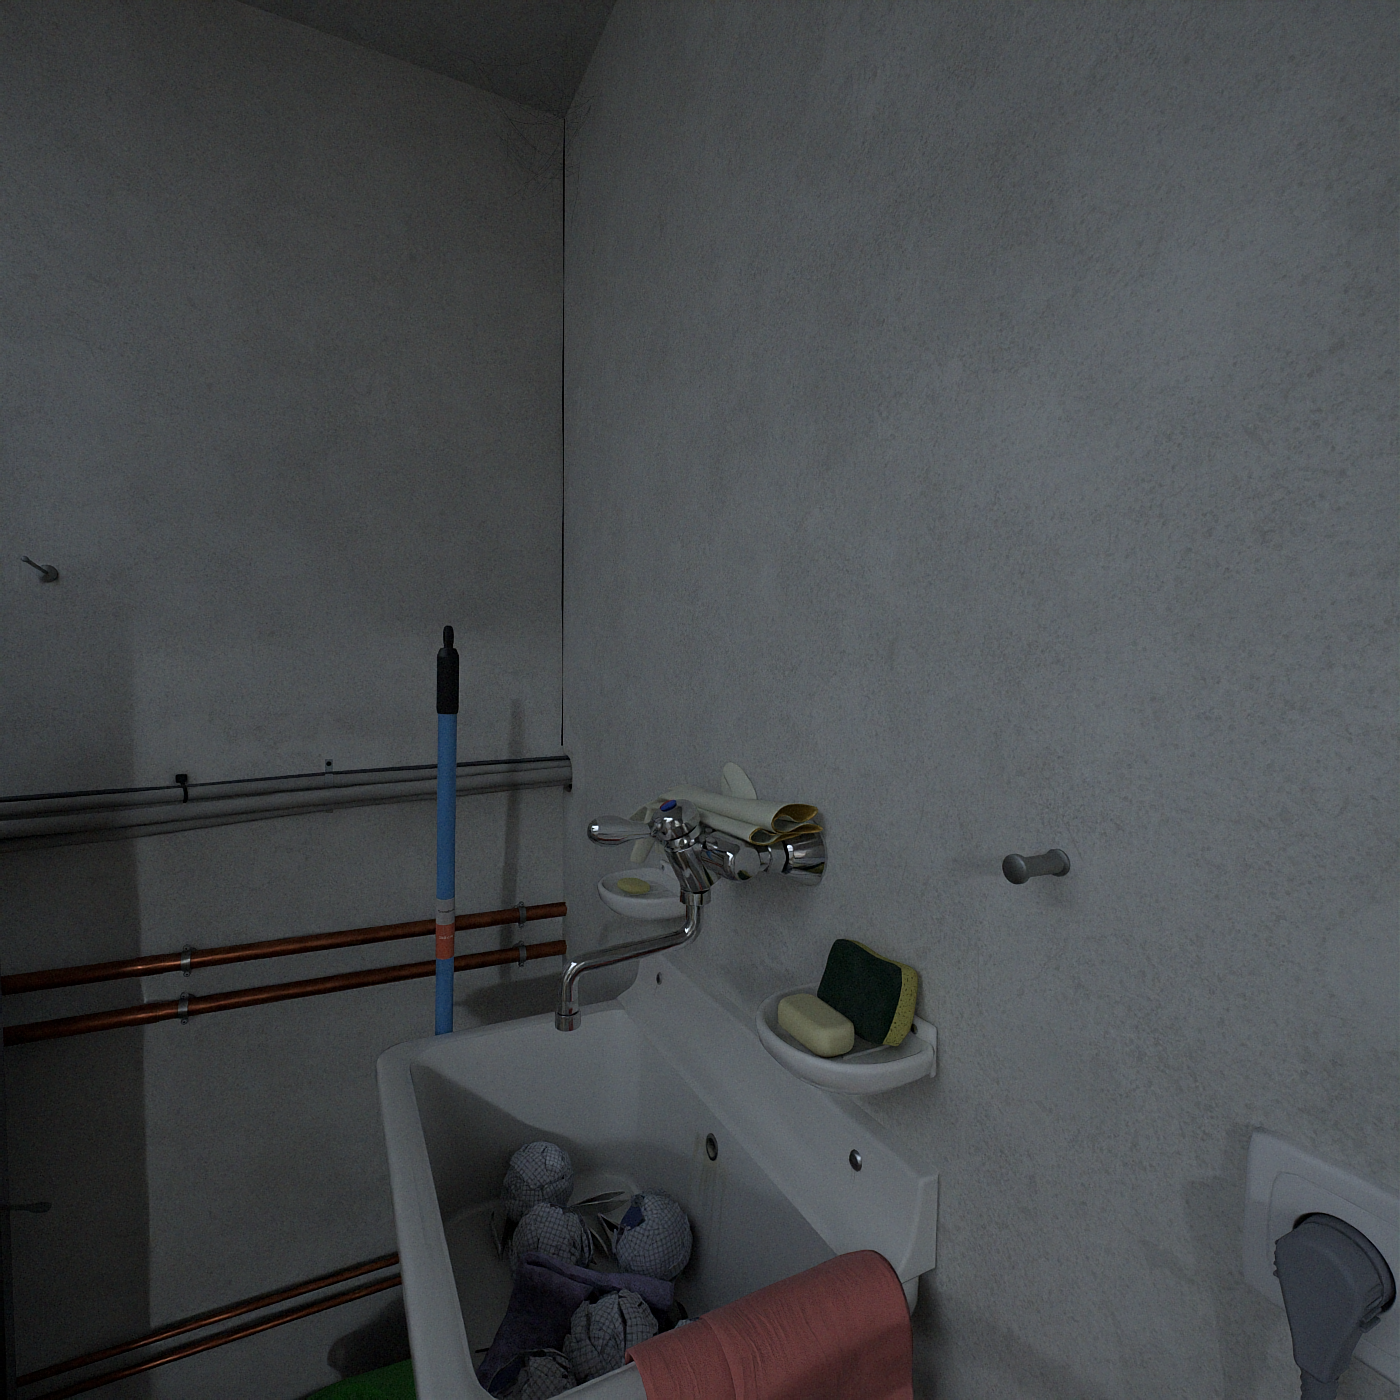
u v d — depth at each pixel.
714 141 0.892
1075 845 0.474
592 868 1.336
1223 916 0.397
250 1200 1.282
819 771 0.719
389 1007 1.368
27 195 1.082
